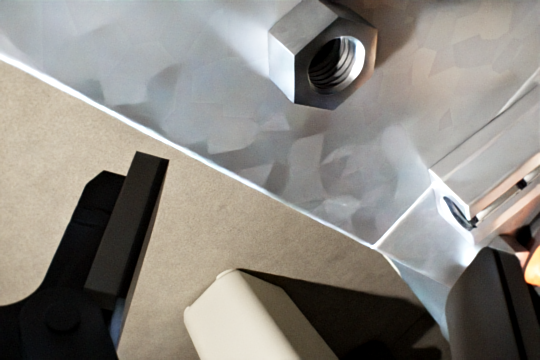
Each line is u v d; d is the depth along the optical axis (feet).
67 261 0.326
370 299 7.833
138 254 0.327
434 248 1.105
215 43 0.597
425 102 0.824
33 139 3.978
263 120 0.694
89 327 0.282
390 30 0.706
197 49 0.591
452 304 0.456
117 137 4.318
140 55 0.563
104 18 0.522
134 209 0.351
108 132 4.253
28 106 3.813
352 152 0.810
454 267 1.203
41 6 0.487
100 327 0.284
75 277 0.320
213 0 0.566
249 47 0.621
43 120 3.931
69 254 0.330
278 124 0.709
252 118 0.683
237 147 0.699
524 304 0.388
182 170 4.827
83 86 0.553
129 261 0.322
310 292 6.962
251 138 0.702
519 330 0.368
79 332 0.278
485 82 0.867
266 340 5.269
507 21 0.806
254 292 5.723
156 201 0.366
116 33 0.537
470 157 0.914
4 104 3.718
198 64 0.602
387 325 8.617
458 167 0.912
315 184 0.813
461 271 1.234
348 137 0.787
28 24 0.490
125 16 0.531
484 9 0.767
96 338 0.279
